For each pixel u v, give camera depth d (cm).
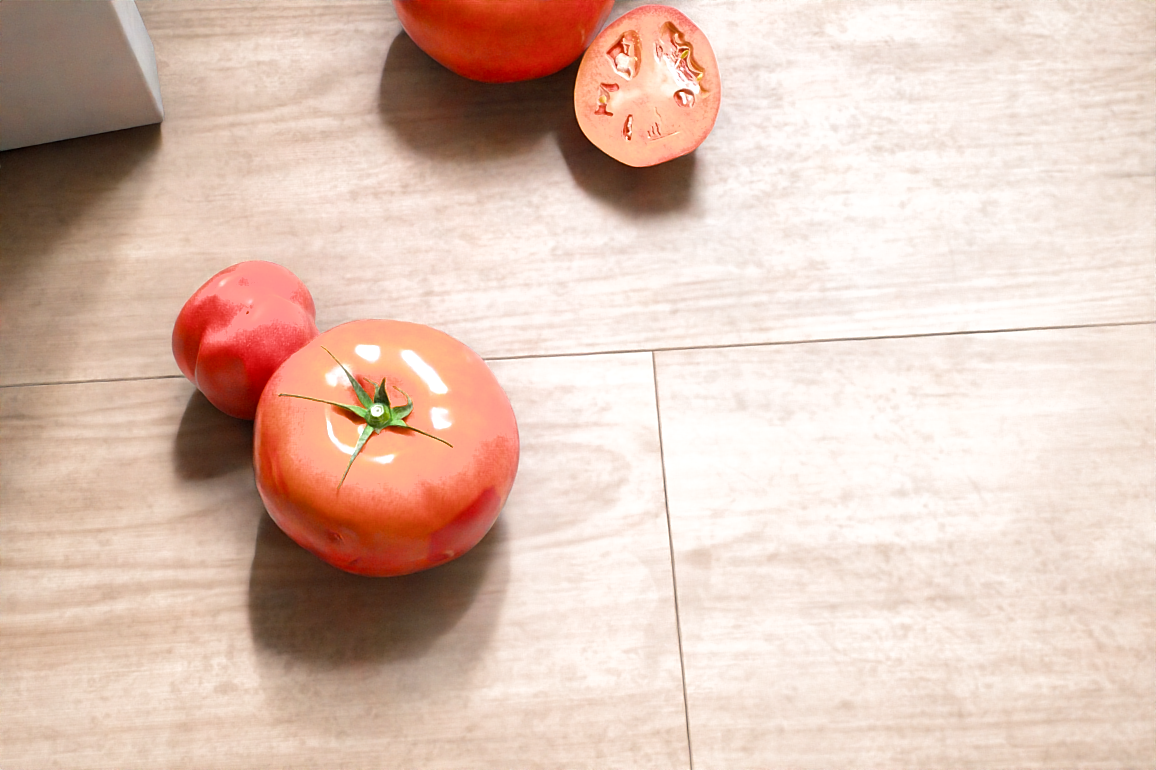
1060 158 62.0
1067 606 54.8
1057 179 61.6
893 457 56.9
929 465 56.8
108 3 53.9
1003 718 53.2
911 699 53.4
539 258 59.9
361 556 49.7
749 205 60.9
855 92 63.1
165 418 57.1
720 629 54.3
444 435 49.3
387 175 61.2
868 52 63.8
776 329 58.9
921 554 55.5
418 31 58.9
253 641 53.9
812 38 64.0
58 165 61.2
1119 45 64.1
